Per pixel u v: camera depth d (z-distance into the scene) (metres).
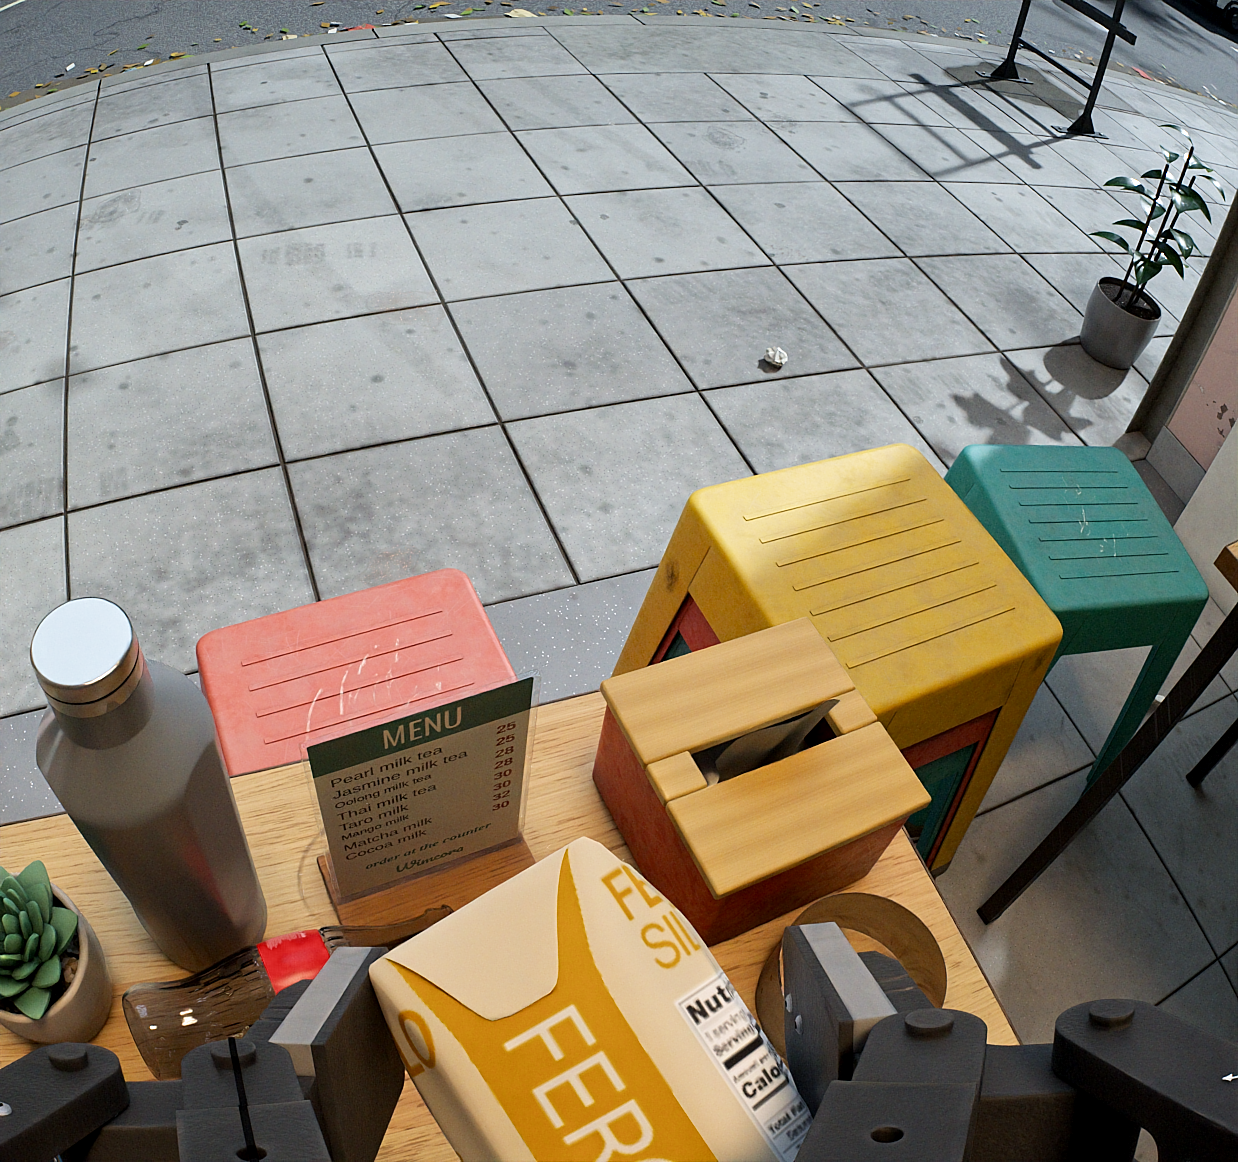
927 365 2.201
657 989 0.118
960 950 0.552
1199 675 0.927
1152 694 1.312
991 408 2.134
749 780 0.505
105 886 0.502
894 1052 0.091
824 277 2.378
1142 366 2.387
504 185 2.468
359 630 0.976
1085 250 2.775
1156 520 1.265
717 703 0.533
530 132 2.696
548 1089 0.113
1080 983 1.299
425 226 2.296
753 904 0.509
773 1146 0.111
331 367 1.920
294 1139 0.069
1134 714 1.338
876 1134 0.068
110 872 0.387
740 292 2.274
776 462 1.909
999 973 1.301
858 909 0.534
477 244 2.268
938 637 0.911
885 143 3.014
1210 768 1.503
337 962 0.128
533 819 0.574
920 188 2.824
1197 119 4.360
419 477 1.758
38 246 2.118
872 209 2.670
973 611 0.938
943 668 0.887
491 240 2.286
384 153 2.524
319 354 1.941
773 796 0.501
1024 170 3.106
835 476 1.031
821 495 1.010
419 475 1.761
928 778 1.033
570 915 0.122
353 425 1.821
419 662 0.964
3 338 1.880
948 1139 0.065
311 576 1.592
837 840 0.489
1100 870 1.425
